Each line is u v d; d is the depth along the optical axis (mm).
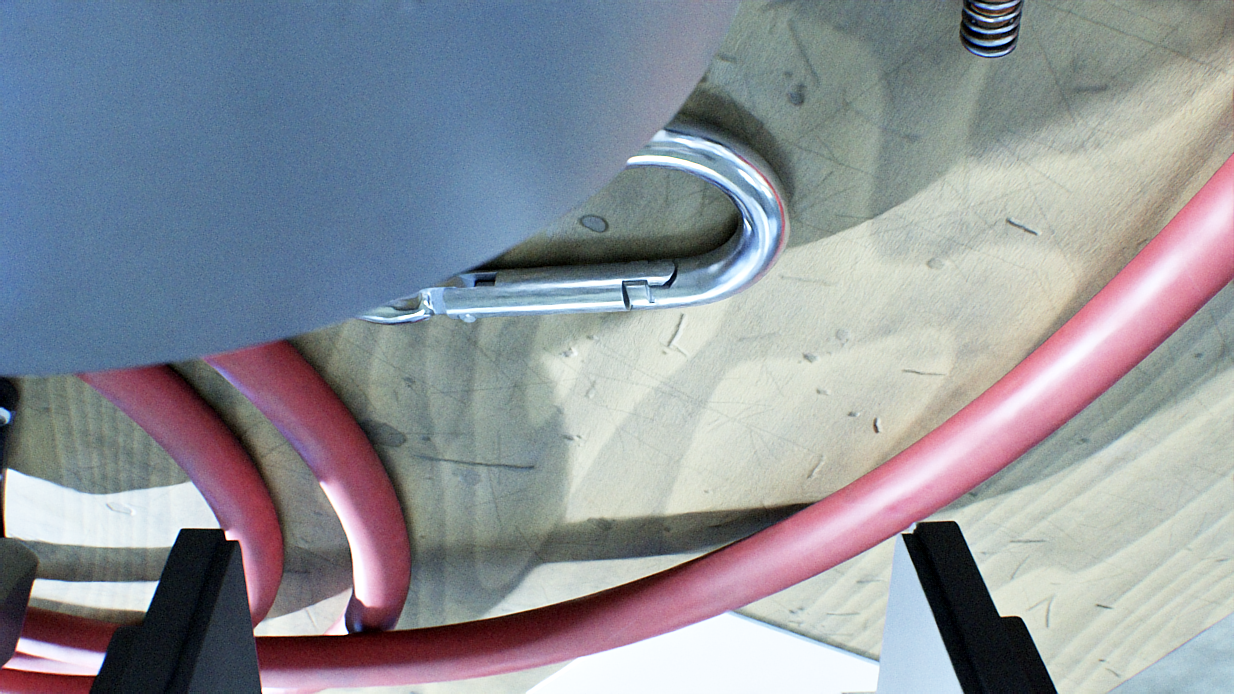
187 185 71
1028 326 285
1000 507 342
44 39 60
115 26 61
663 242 277
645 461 341
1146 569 360
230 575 165
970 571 164
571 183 95
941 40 229
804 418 320
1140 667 407
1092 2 218
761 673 430
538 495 360
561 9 76
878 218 265
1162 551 352
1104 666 408
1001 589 375
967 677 148
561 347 308
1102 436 313
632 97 93
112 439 363
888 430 320
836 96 241
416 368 320
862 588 382
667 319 296
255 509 358
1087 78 231
